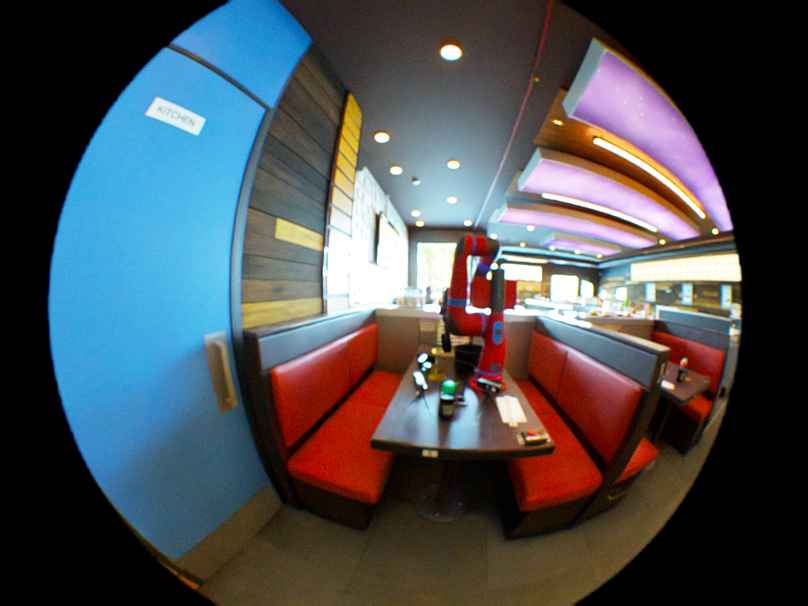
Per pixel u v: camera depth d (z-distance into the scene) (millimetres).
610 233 2821
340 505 690
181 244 417
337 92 1068
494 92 1051
